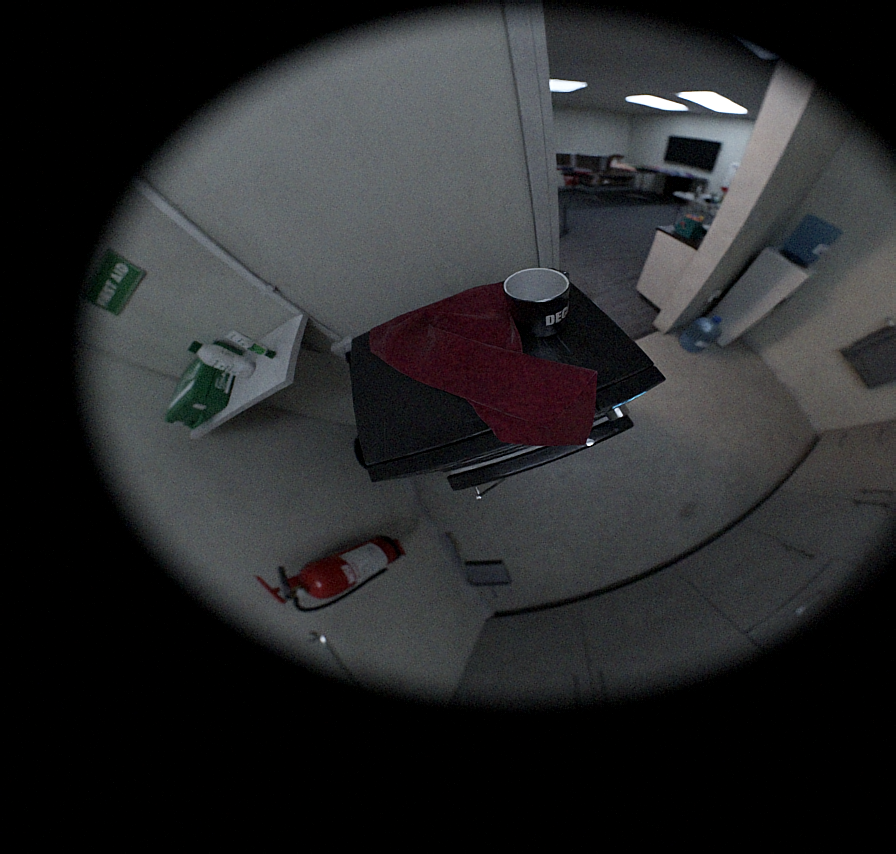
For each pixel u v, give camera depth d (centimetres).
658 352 146.3
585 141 316.6
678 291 117.6
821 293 64.8
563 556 79.1
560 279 27.2
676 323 145.9
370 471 23.3
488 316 34.4
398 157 17.8
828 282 57.5
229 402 22.9
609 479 104.7
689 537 73.1
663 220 281.8
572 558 77.6
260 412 46.8
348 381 63.1
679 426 115.8
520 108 14.5
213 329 21.9
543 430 25.0
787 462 82.5
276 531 25.1
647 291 161.6
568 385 26.1
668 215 298.5
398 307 47.0
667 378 134.7
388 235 30.1
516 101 13.5
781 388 113.8
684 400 124.6
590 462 112.1
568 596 60.4
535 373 27.8
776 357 115.7
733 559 41.1
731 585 27.3
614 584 62.3
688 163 260.7
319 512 44.0
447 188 26.2
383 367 32.5
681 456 105.0
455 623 35.1
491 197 30.7
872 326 40.2
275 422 51.4
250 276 20.2
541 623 39.8
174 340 15.8
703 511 81.4
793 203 46.2
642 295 172.8
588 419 25.4
